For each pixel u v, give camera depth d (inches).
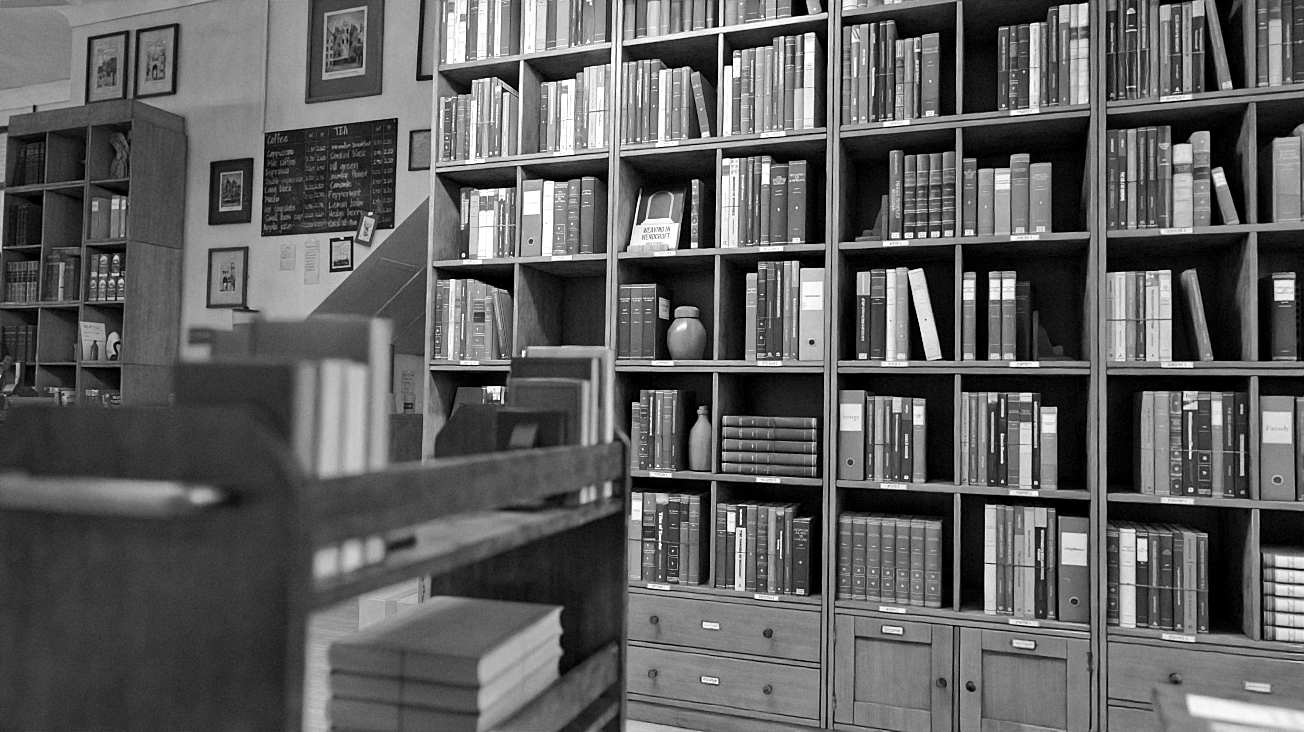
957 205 96.44
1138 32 91.26
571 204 113.18
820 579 108.29
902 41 99.90
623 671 54.32
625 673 54.68
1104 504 89.92
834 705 98.42
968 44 108.92
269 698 26.20
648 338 109.01
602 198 115.51
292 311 200.63
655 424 108.35
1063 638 90.78
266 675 26.27
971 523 107.09
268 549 26.45
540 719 43.36
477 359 117.56
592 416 52.16
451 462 35.29
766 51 105.16
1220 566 96.88
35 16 235.42
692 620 104.83
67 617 28.71
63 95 289.17
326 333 31.85
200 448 27.38
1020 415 93.85
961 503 100.79
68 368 215.05
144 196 202.84
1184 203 89.02
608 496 54.80
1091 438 90.66
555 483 44.91
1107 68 92.09
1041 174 93.80
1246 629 87.24
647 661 106.60
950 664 94.50
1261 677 84.62
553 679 52.18
